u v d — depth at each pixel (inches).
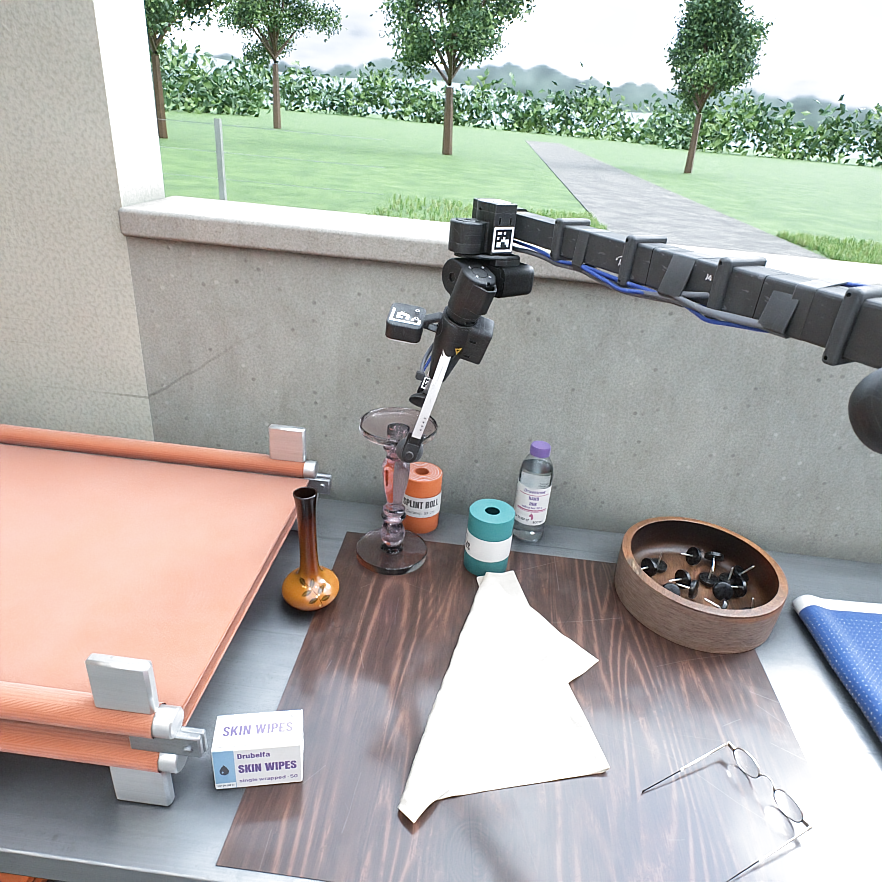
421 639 36.34
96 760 25.09
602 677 34.91
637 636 37.98
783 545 48.78
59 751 25.12
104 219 42.29
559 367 44.07
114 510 37.36
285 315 44.13
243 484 41.00
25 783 27.12
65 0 36.88
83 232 42.80
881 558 48.54
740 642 36.90
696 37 1373.20
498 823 27.19
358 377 45.71
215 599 31.45
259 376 46.35
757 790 29.57
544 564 43.46
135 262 43.40
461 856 25.86
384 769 28.99
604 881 25.44
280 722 27.88
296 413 47.42
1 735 25.25
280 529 37.02
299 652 34.75
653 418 45.13
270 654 34.51
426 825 26.87
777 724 33.04
